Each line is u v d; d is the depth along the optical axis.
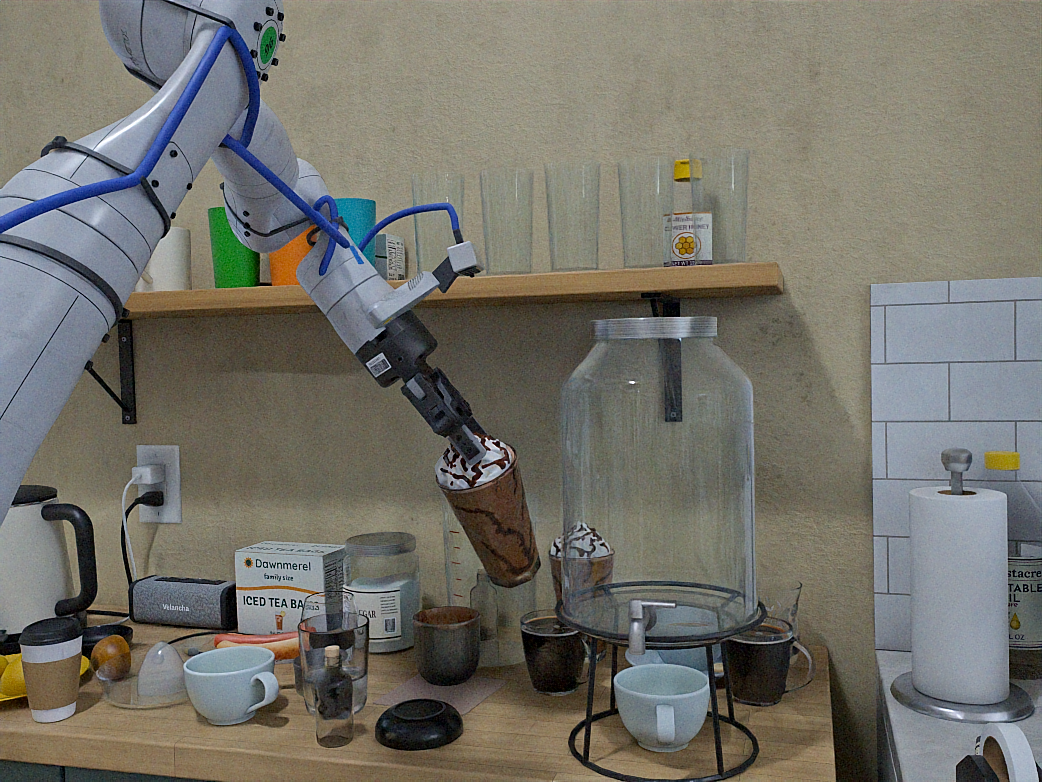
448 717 1.036
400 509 1.484
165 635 1.449
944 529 1.067
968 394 1.245
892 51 1.257
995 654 1.066
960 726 1.039
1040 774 0.787
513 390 1.423
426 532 1.474
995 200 1.232
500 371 1.427
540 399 1.413
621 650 1.315
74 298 0.569
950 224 1.248
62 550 1.433
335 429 1.508
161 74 0.684
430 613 1.245
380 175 1.465
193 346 1.571
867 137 1.270
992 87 1.227
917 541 1.097
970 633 1.062
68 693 1.125
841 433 1.298
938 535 1.072
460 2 1.416
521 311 1.414
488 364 1.432
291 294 1.271
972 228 1.241
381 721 1.038
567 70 1.376
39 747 1.097
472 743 1.023
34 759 1.100
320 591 1.386
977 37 1.229
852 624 1.307
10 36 1.637
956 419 1.250
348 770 0.991
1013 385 1.230
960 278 1.248
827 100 1.282
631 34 1.349
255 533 1.557
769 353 1.319
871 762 1.310
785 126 1.298
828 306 1.294
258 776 1.021
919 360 1.259
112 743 1.070
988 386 1.238
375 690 1.188
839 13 1.272
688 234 1.269
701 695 0.976
